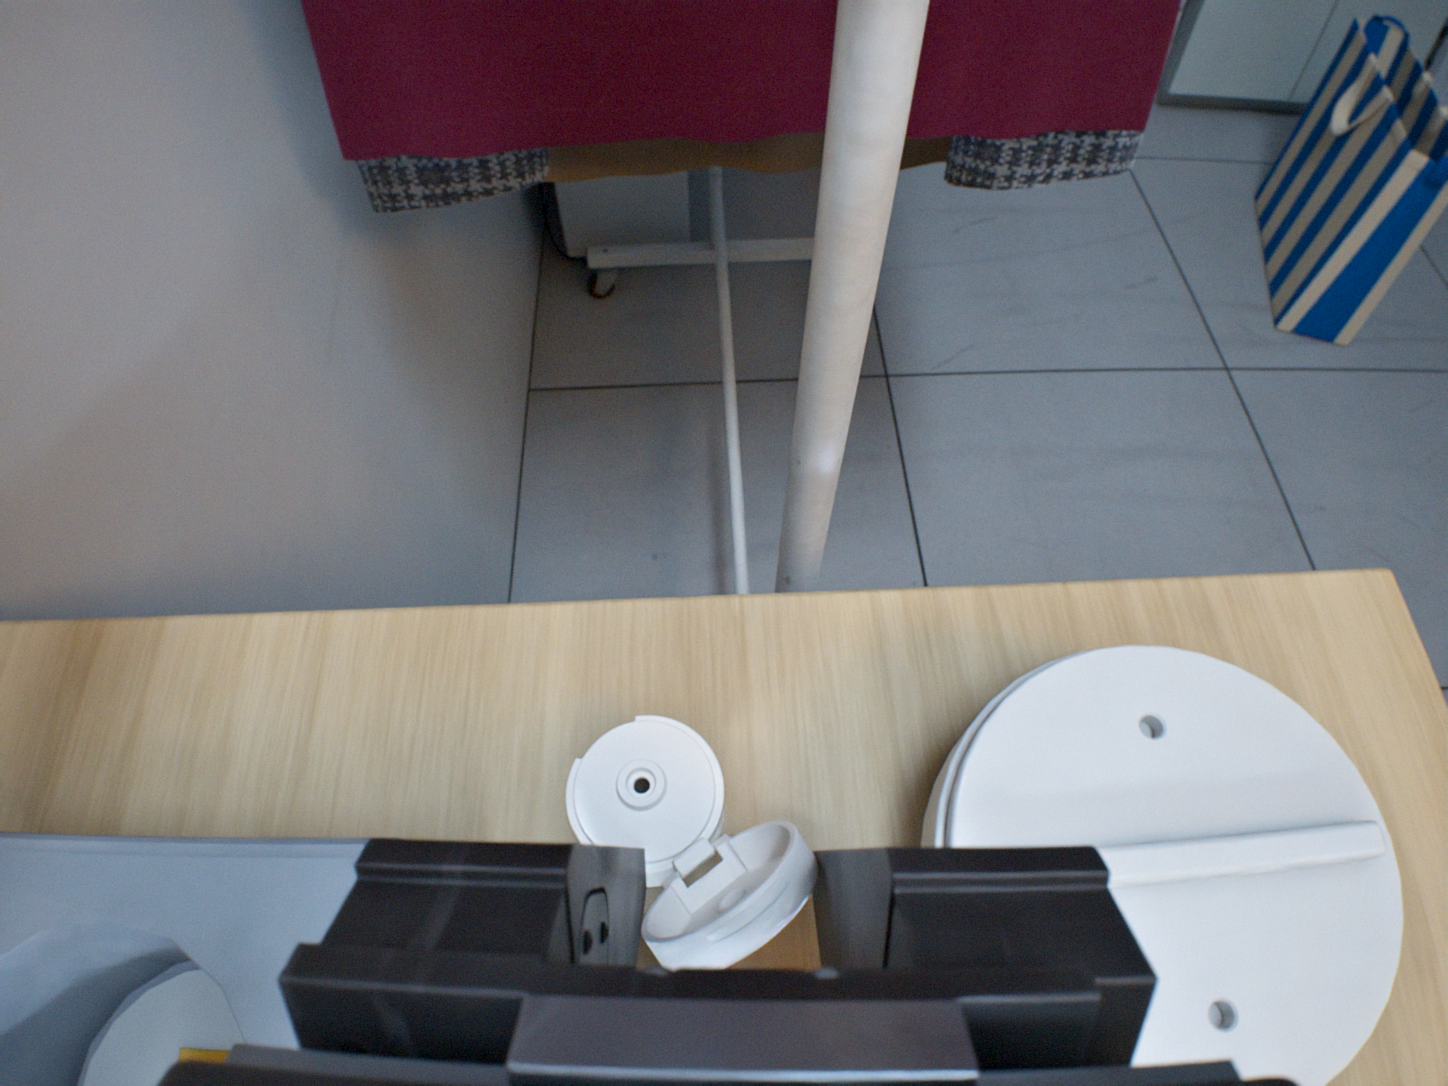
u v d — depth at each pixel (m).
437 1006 0.078
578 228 1.453
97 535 0.375
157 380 0.424
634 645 0.241
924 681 0.234
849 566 1.229
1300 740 0.180
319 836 0.216
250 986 0.145
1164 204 1.625
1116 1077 0.072
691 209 1.630
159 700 0.235
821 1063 0.070
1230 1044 0.151
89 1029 0.181
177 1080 0.066
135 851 0.158
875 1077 0.068
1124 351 1.427
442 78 0.467
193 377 0.458
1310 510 1.260
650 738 0.206
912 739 0.226
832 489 0.316
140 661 0.242
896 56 0.173
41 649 0.244
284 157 0.566
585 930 0.107
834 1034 0.072
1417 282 1.520
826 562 1.233
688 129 0.509
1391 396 1.374
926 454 1.326
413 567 0.820
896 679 0.234
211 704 0.235
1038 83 0.480
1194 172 1.680
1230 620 0.240
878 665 0.236
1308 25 1.563
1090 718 0.184
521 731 0.229
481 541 1.077
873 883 0.106
